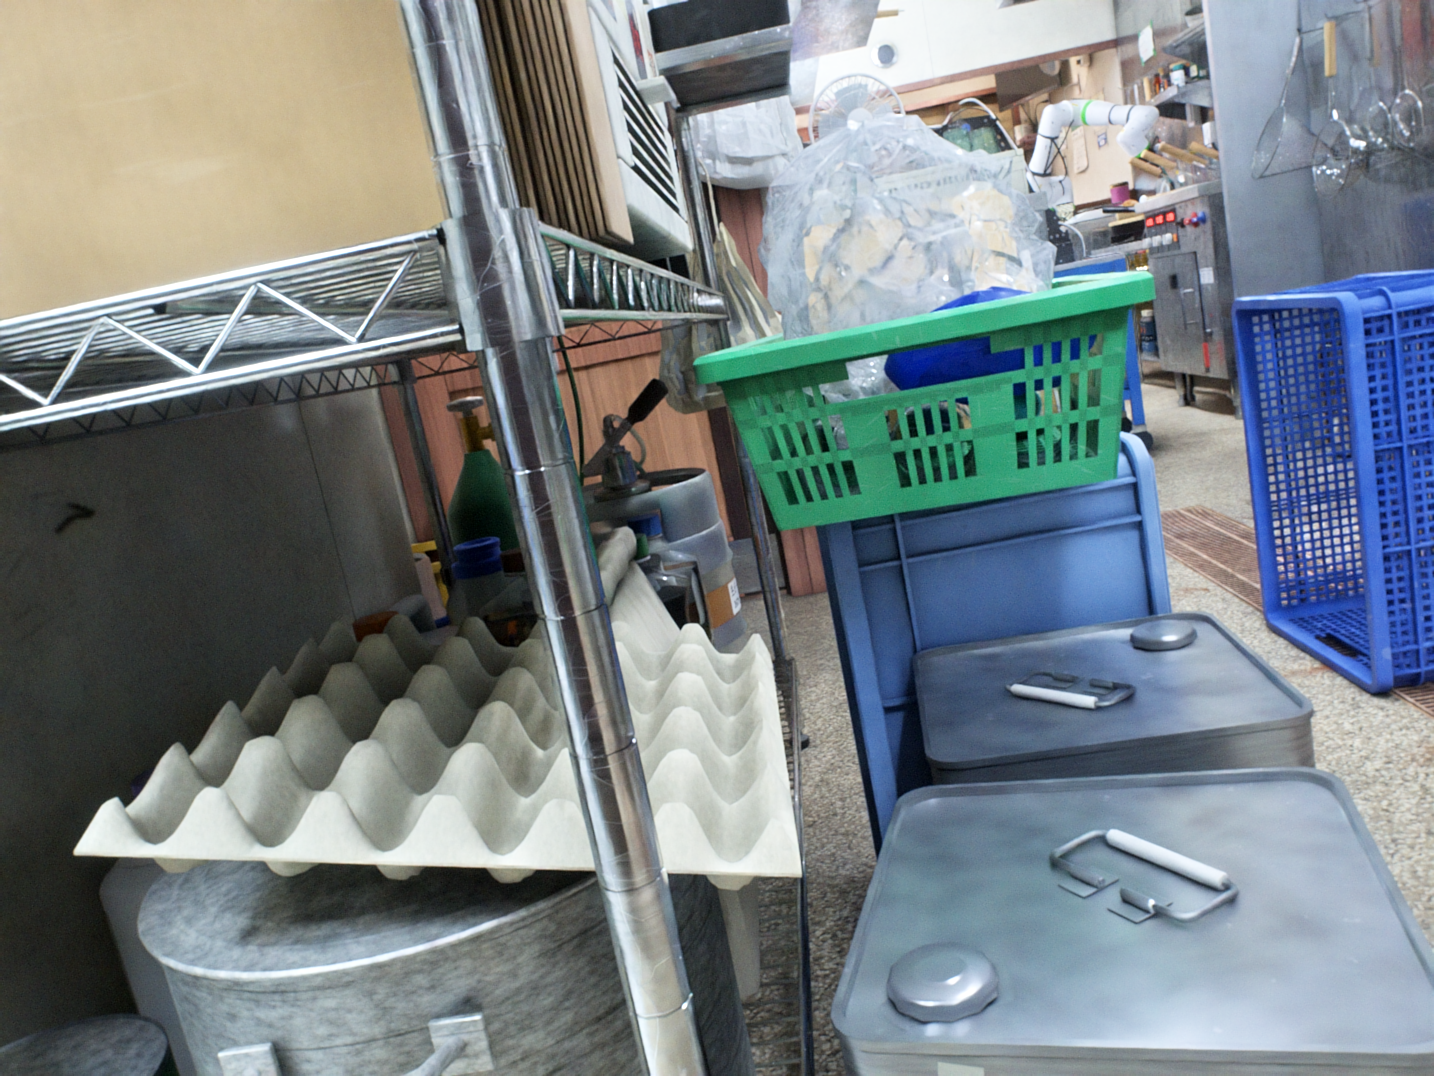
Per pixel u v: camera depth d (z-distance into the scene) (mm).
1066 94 7597
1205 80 5127
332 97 441
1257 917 494
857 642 932
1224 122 3082
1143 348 5140
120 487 1020
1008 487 776
